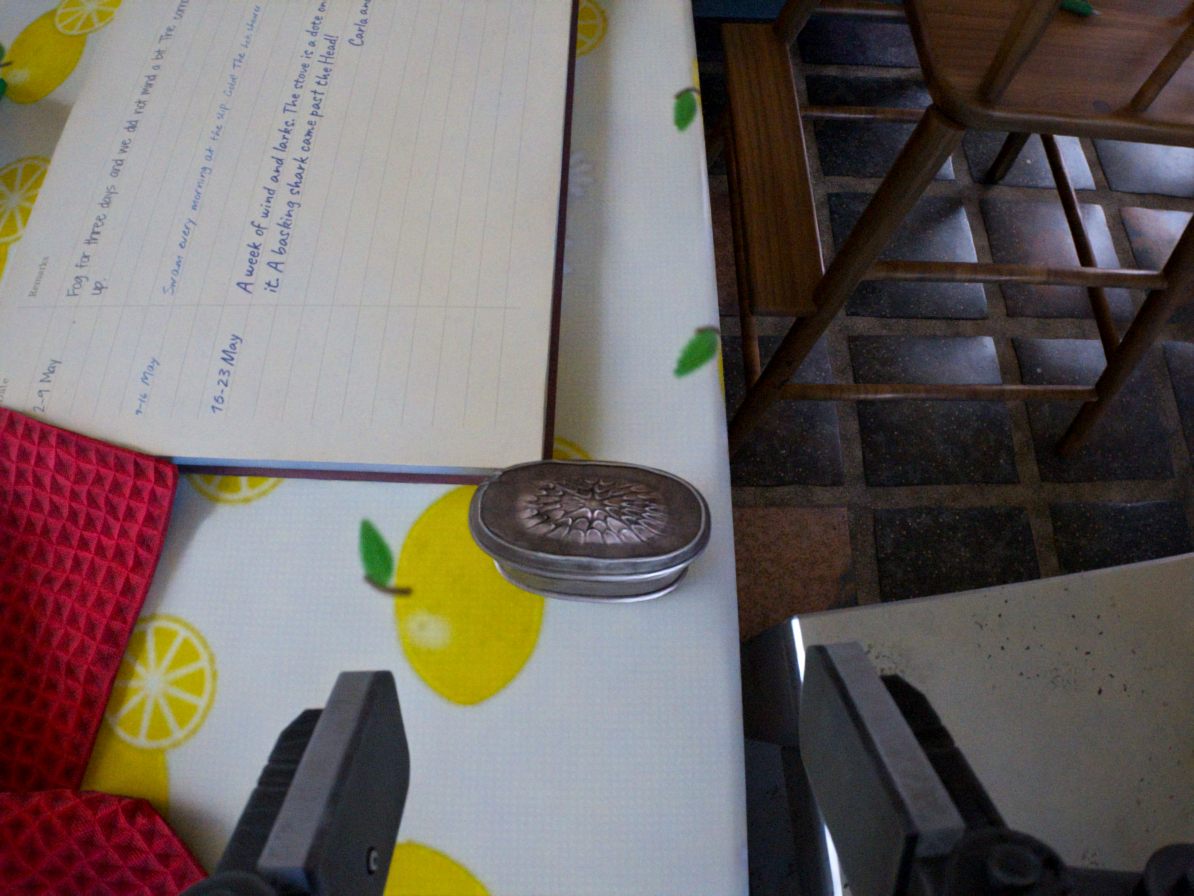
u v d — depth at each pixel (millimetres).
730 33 873
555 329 237
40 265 242
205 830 190
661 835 188
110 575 210
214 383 225
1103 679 203
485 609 210
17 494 217
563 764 195
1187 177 1184
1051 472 1006
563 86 262
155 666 205
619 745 196
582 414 229
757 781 654
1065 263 1123
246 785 194
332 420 220
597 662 204
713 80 1258
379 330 229
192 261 240
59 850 172
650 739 197
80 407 223
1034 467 1011
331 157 253
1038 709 201
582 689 202
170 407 222
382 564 215
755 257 761
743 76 848
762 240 768
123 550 213
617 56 280
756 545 981
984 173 1184
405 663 205
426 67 267
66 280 240
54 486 216
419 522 219
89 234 246
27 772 191
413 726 199
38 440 216
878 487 1007
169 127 261
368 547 216
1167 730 197
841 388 881
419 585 212
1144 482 999
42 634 205
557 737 197
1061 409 1038
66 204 251
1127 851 186
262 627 209
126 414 222
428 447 216
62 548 214
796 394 883
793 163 802
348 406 221
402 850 188
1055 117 524
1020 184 1177
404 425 219
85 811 179
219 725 199
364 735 92
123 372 227
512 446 216
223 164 254
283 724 199
